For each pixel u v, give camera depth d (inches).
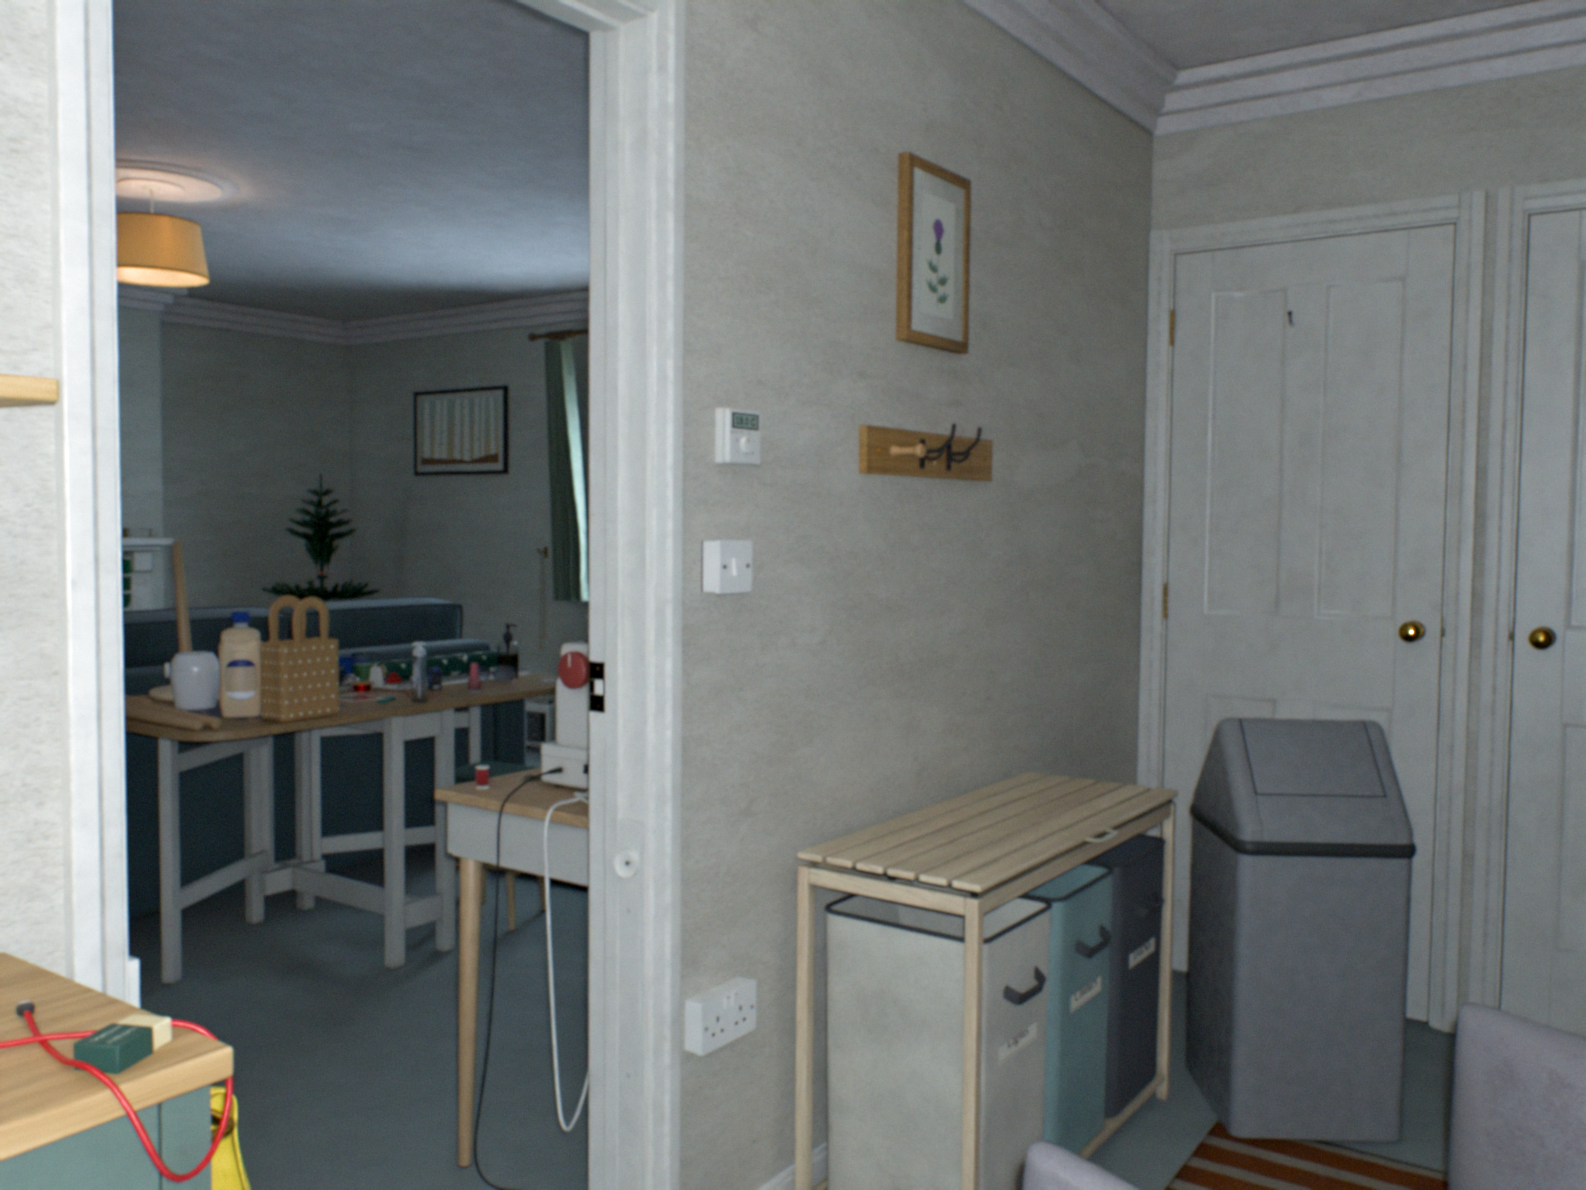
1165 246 143.40
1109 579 138.61
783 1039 92.41
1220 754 110.08
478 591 302.66
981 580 114.60
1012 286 117.43
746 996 86.32
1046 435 124.46
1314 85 132.58
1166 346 143.80
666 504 79.29
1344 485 134.65
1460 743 128.13
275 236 225.13
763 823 89.51
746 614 87.08
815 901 95.09
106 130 51.42
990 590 116.09
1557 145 122.25
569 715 99.30
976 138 110.87
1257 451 139.54
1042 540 124.59
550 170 180.98
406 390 314.71
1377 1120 105.08
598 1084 82.72
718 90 82.69
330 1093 113.70
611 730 80.32
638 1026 79.93
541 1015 132.00
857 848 91.81
